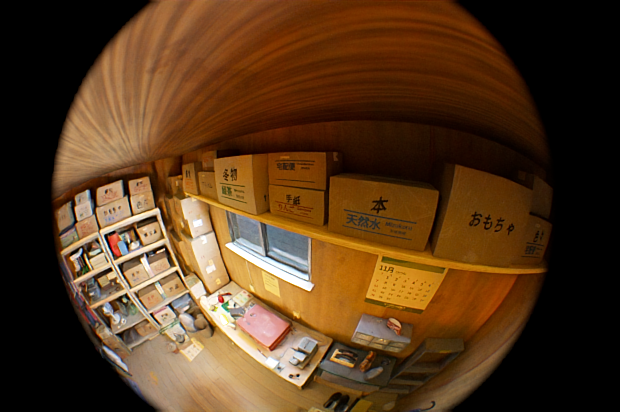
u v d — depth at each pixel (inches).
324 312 38.95
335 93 11.87
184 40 2.54
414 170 19.66
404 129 18.73
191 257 58.96
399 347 21.42
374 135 21.57
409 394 15.94
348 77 8.48
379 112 16.17
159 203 62.69
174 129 16.47
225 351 49.55
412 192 12.41
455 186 9.37
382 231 14.94
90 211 18.81
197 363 36.29
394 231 14.19
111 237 29.68
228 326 41.33
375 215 14.93
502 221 6.13
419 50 3.44
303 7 2.38
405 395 16.23
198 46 3.41
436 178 14.55
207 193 34.57
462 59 2.14
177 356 34.44
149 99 5.84
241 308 47.26
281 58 6.26
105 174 29.85
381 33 3.29
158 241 51.14
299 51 5.63
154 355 25.58
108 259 25.25
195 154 57.03
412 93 8.66
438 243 11.31
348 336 37.00
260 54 5.59
